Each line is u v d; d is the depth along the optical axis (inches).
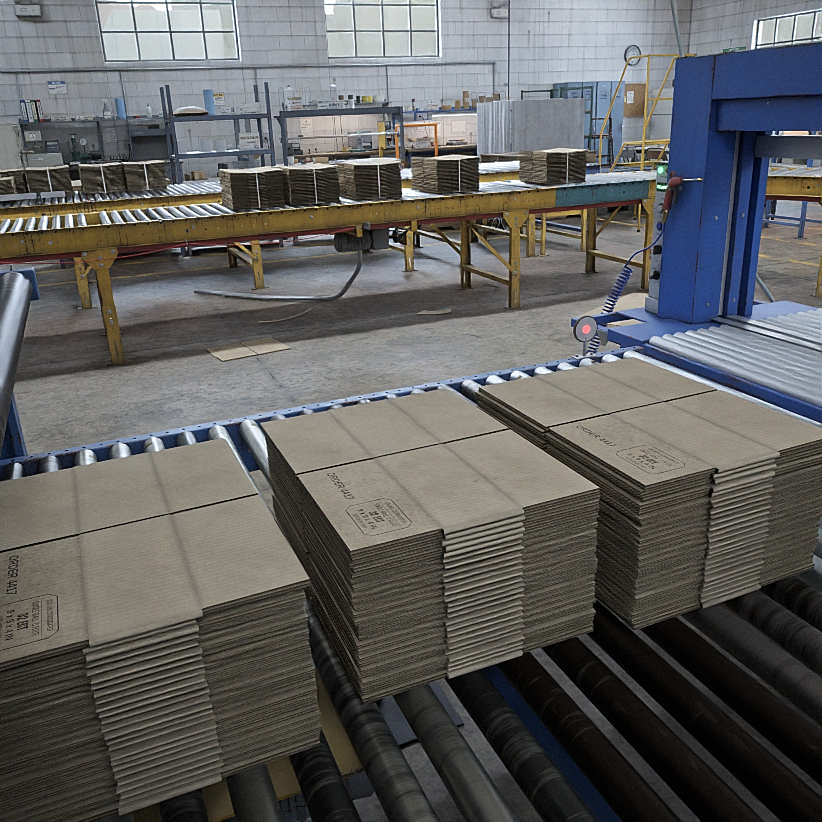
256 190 203.19
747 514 44.25
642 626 43.57
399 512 38.92
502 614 40.39
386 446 46.74
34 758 31.28
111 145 467.84
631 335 99.88
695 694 38.52
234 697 34.34
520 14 537.64
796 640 42.70
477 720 38.71
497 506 39.02
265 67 486.72
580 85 550.52
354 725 38.08
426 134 538.75
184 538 37.54
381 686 39.23
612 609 45.06
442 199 216.23
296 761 36.34
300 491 44.43
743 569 45.13
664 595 43.58
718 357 88.31
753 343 93.93
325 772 35.09
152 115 469.05
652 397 52.29
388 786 34.39
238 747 34.97
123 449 71.64
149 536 37.88
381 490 41.30
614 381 55.64
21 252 181.34
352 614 37.45
